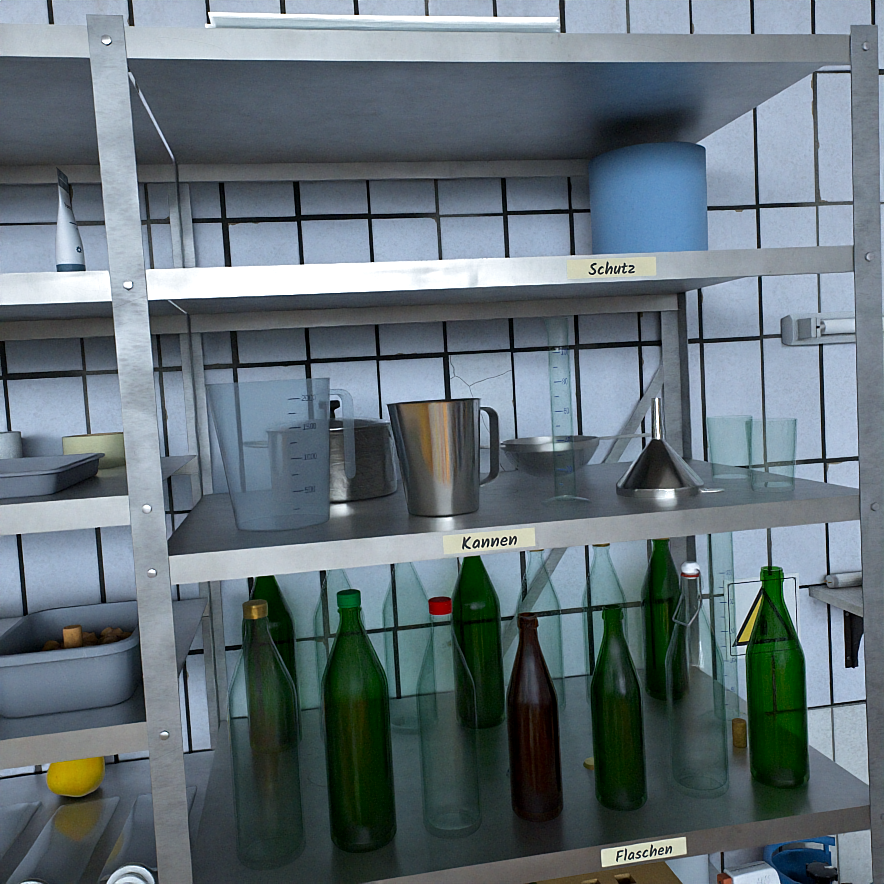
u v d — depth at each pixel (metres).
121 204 0.907
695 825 1.080
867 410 1.074
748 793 1.152
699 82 1.179
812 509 1.071
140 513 0.927
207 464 1.479
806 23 1.650
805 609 1.720
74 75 1.025
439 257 1.554
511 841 1.066
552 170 1.554
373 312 1.512
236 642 1.527
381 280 0.962
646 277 1.016
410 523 1.057
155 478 0.928
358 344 1.535
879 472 1.081
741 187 1.646
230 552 0.949
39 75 1.020
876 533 1.085
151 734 0.943
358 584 1.559
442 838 1.082
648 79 1.154
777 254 1.044
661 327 1.610
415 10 1.519
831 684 1.742
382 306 1.508
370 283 0.960
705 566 1.678
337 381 1.532
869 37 1.045
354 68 1.049
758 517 1.059
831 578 1.689
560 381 1.112
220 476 1.506
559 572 1.626
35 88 1.061
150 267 1.468
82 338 1.455
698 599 1.146
